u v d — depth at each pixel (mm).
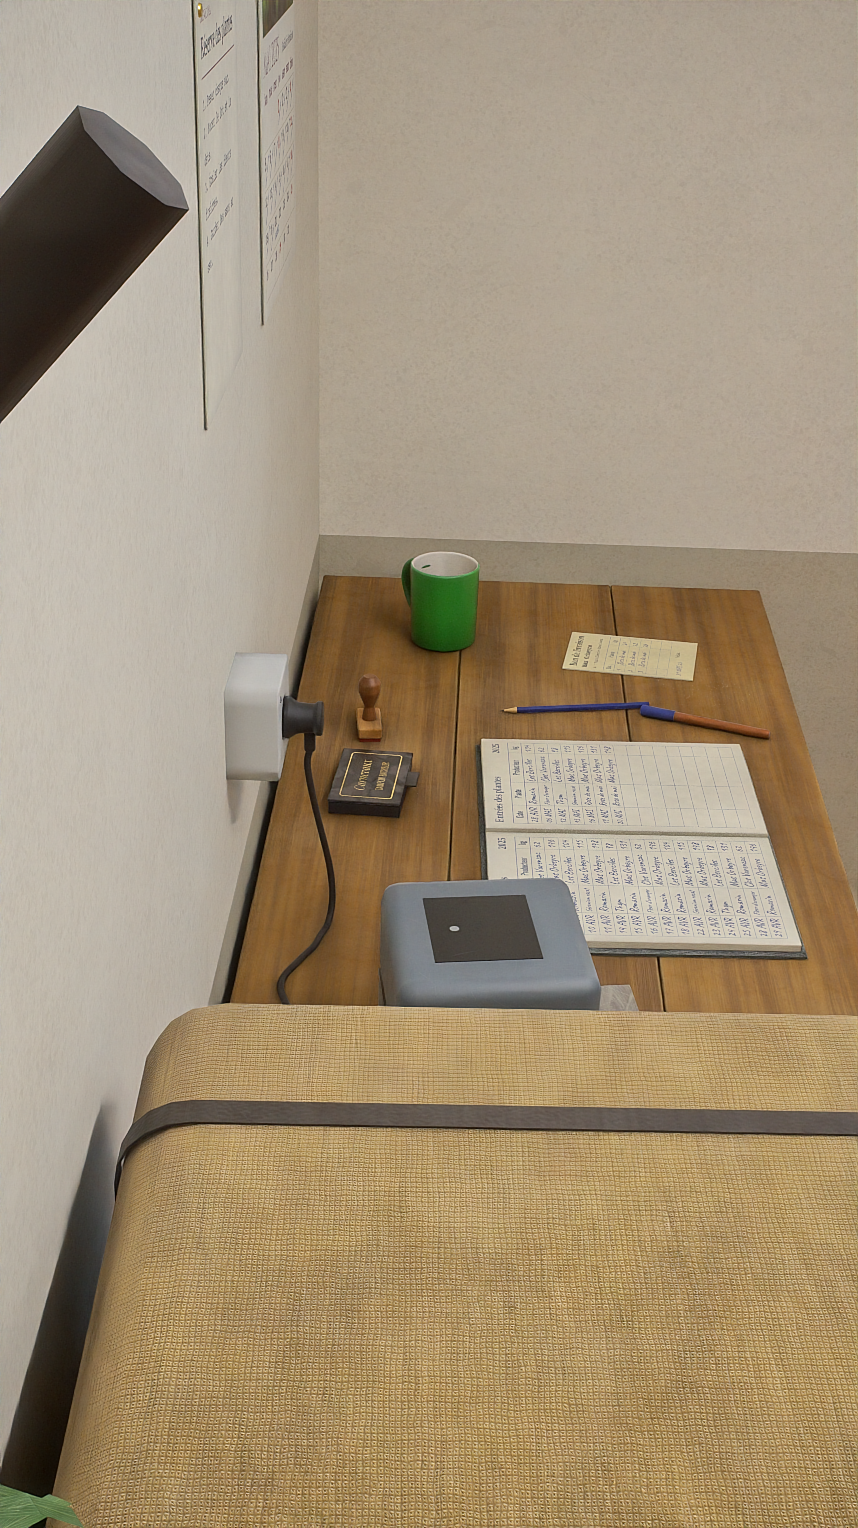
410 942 1445
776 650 2284
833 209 2292
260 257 1733
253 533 1758
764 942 1698
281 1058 1028
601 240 2317
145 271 1148
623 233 2313
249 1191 933
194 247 1338
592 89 2239
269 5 1703
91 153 104
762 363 2379
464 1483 778
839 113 2242
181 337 1295
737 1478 784
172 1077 1021
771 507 2463
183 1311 860
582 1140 973
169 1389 819
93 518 1019
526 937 1454
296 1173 945
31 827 900
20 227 106
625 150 2269
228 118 1464
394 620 2335
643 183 2285
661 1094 1008
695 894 1767
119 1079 1162
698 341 2369
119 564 1099
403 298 2357
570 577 2516
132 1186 954
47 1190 966
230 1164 950
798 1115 993
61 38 902
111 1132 1141
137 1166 967
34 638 892
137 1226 921
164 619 1267
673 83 2233
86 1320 1084
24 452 859
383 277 2346
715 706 2144
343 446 2445
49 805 938
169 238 1231
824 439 2420
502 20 2208
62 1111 996
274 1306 864
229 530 1586
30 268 106
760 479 2447
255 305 1708
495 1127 978
